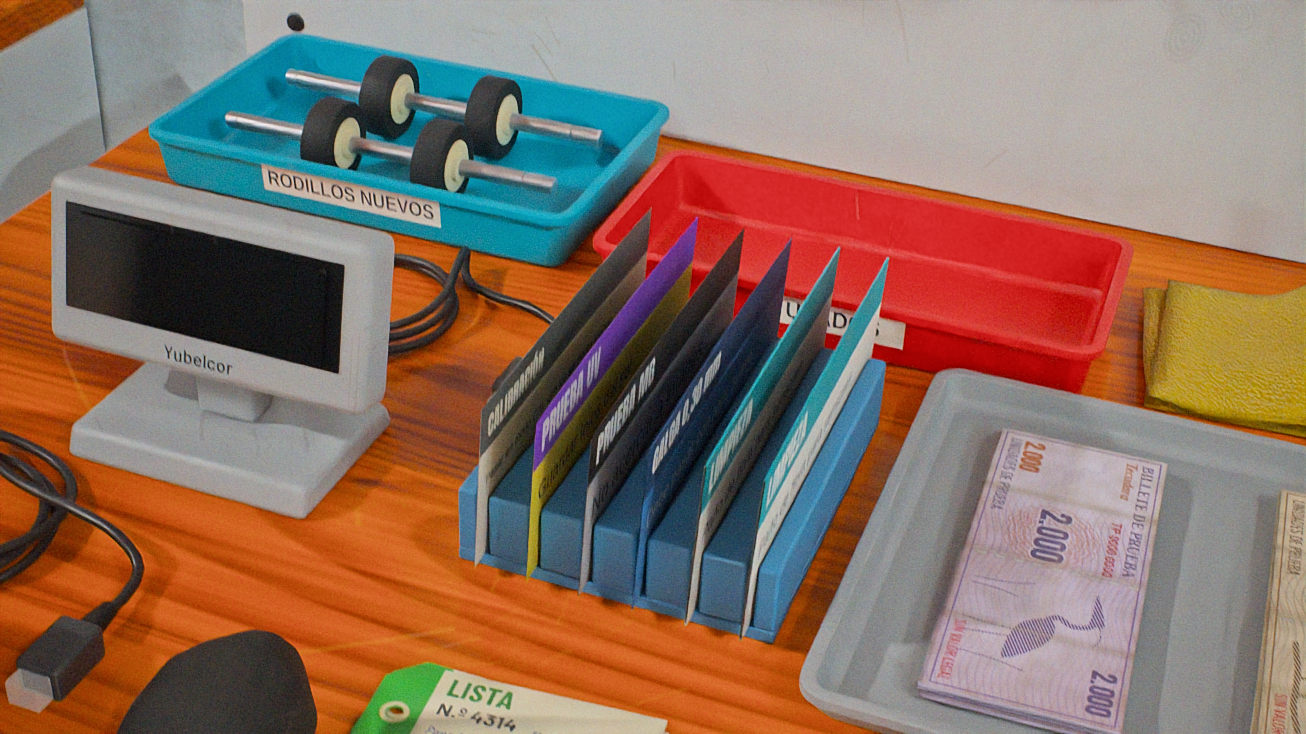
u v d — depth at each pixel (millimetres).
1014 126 838
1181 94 802
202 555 610
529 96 892
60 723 539
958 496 654
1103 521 632
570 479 605
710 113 892
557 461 596
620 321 625
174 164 831
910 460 652
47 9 986
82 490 638
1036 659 568
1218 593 612
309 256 602
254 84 898
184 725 472
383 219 804
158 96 1038
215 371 631
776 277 669
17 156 990
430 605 593
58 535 615
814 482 610
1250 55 782
